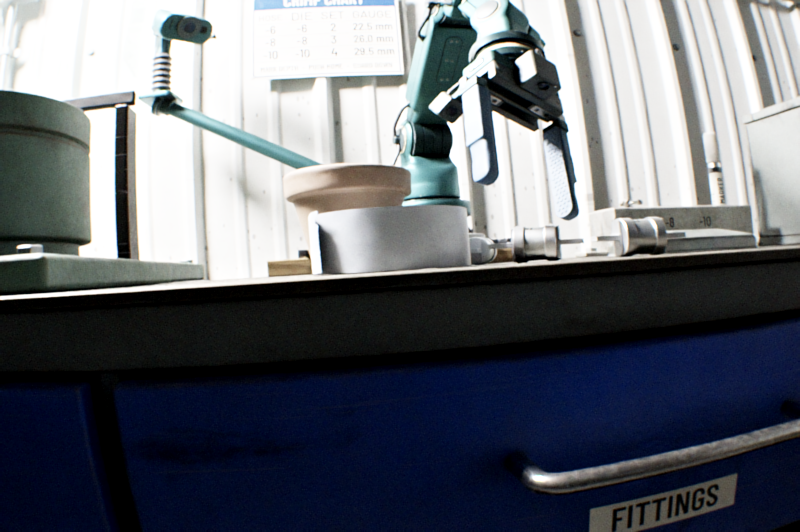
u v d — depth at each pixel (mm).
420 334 296
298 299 288
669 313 315
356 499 277
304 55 985
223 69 987
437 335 297
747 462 309
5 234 368
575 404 292
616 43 1091
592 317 309
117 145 578
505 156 1051
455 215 396
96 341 273
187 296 269
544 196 1061
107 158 954
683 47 1115
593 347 302
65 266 330
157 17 796
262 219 996
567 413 292
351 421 277
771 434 264
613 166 1085
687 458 255
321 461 275
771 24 1157
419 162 834
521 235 413
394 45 1007
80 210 451
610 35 1090
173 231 975
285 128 1002
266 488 271
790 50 1163
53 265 312
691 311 318
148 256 964
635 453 297
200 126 871
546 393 290
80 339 272
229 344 283
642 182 1093
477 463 285
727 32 1134
